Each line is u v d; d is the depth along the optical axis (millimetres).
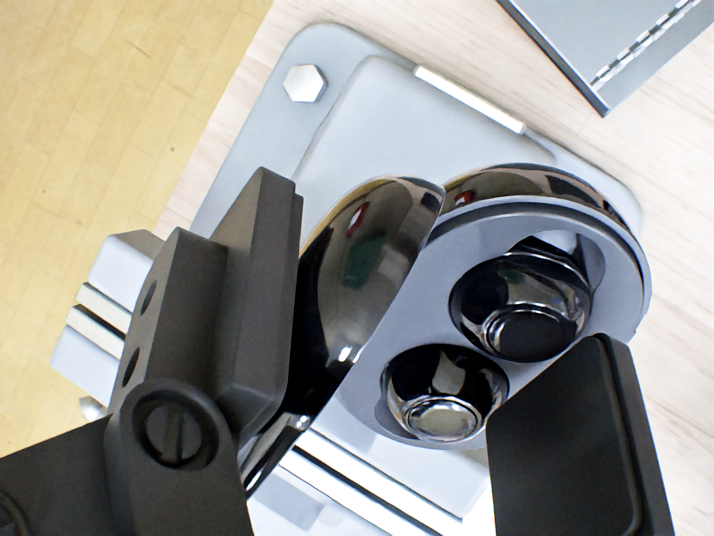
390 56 344
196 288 103
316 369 101
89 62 1316
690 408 348
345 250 104
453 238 135
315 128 356
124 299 263
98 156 1334
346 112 293
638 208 331
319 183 296
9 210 1386
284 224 107
